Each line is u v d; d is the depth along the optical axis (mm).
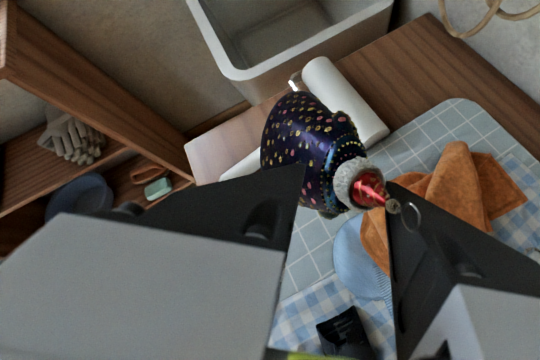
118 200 1151
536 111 432
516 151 374
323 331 302
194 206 68
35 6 713
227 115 1361
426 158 383
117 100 895
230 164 446
